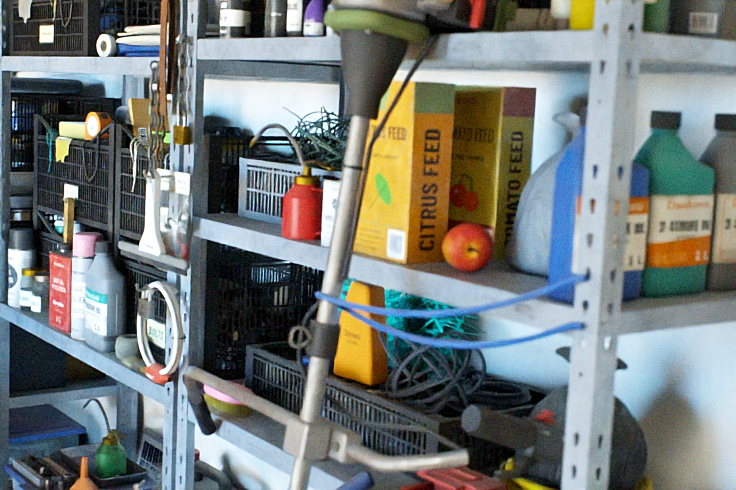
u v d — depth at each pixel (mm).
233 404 2032
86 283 2528
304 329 1473
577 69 1796
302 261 1767
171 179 2045
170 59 2070
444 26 1474
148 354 2178
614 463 1553
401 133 1581
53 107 3361
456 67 2030
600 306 1277
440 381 1749
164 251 2005
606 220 1264
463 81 2052
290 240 1793
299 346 1471
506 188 1662
